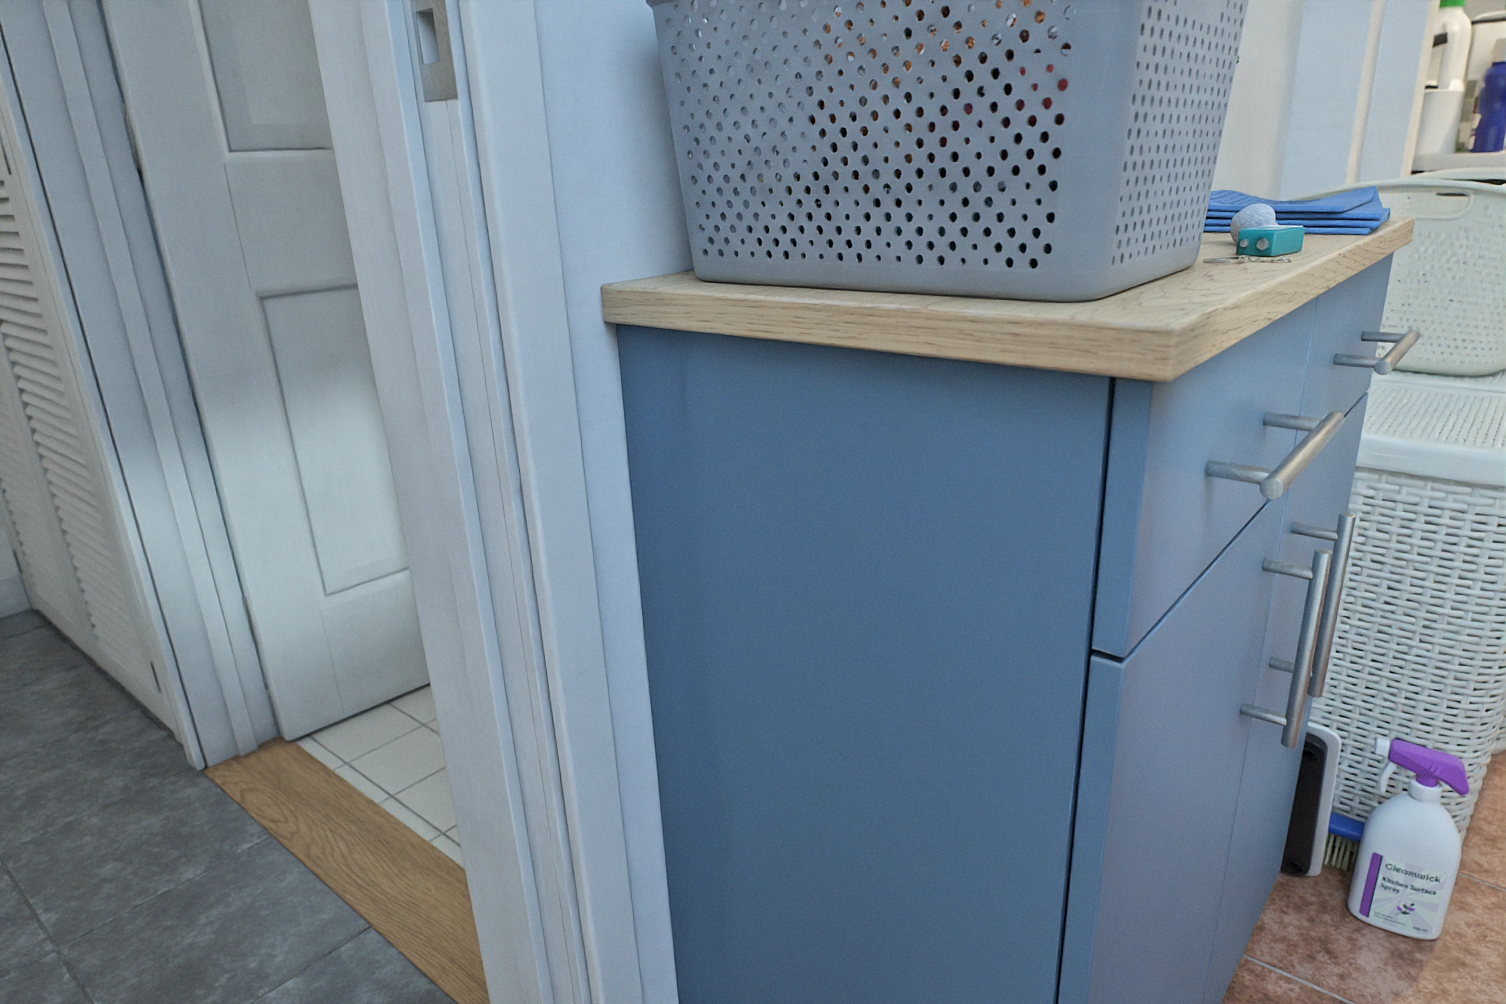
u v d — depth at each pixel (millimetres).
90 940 1272
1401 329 1449
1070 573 490
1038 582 503
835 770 647
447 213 578
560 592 648
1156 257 532
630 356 660
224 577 1602
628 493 704
